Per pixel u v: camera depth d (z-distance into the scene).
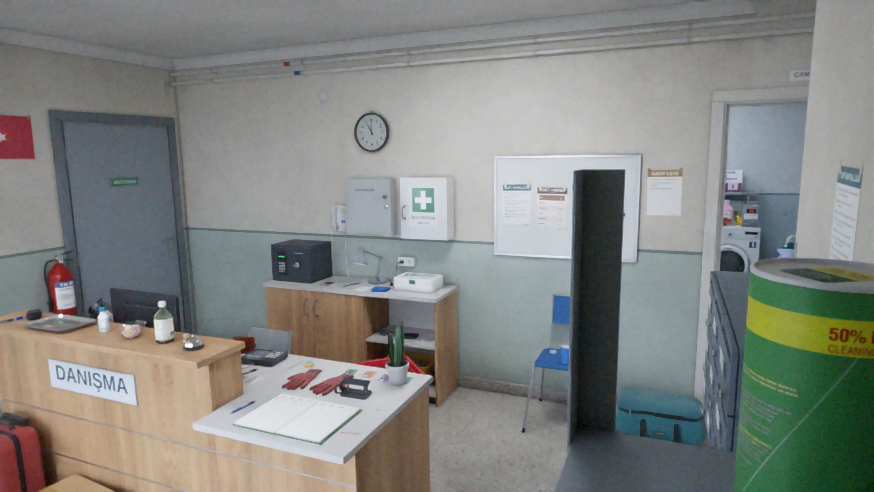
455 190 4.229
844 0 1.506
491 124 4.044
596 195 0.452
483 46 3.924
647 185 3.695
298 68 4.606
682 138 3.572
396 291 4.170
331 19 3.668
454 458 3.399
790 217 6.520
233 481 2.403
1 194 3.864
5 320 2.867
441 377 4.130
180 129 5.203
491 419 3.893
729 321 1.335
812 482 0.242
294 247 4.471
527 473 3.228
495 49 3.951
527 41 3.799
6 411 2.997
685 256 3.670
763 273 0.253
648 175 3.683
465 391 4.361
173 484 2.558
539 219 4.000
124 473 2.683
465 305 4.340
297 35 4.134
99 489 2.649
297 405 2.410
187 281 5.350
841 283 0.240
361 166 4.514
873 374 0.228
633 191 3.726
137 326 2.605
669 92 3.562
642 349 3.868
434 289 4.112
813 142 1.768
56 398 2.806
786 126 6.401
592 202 0.454
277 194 4.882
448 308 4.193
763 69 3.346
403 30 4.021
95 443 2.738
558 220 3.949
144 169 4.877
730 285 1.684
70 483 2.702
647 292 3.798
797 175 6.431
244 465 2.363
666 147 3.617
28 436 2.730
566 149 3.864
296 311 4.447
